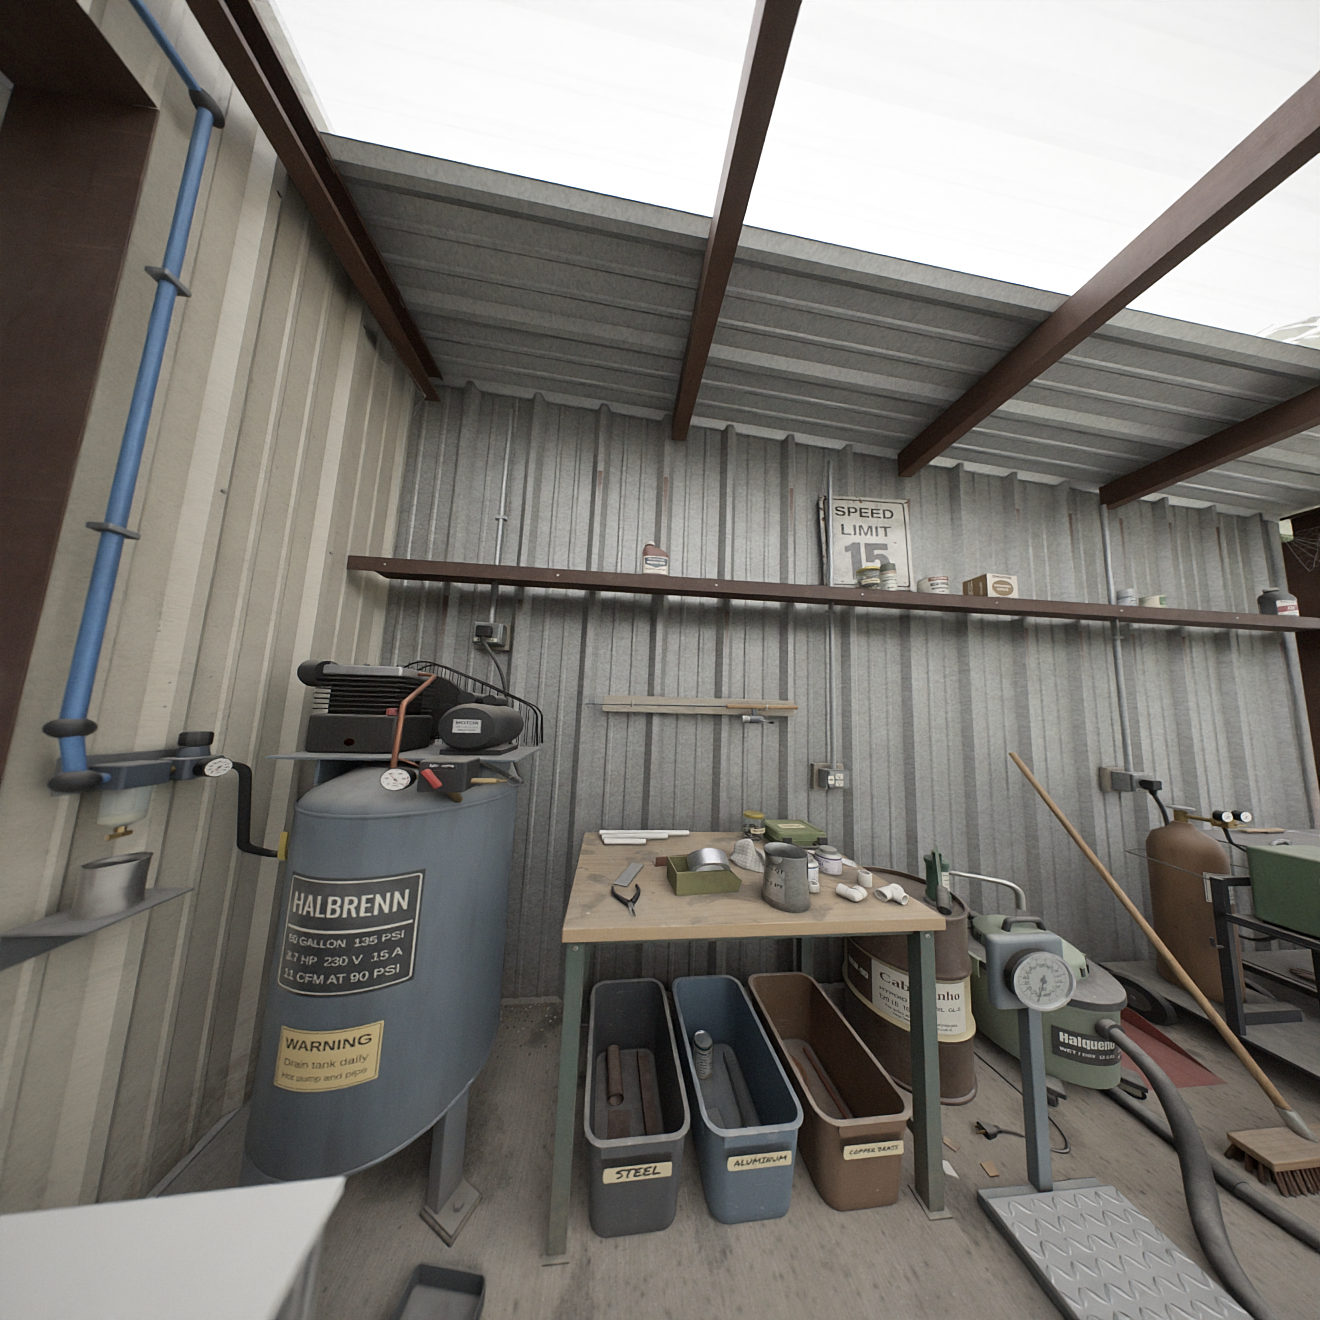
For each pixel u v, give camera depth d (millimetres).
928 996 795
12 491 565
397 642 1371
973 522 1686
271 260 883
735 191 806
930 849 1498
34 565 557
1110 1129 917
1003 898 1507
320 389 1056
